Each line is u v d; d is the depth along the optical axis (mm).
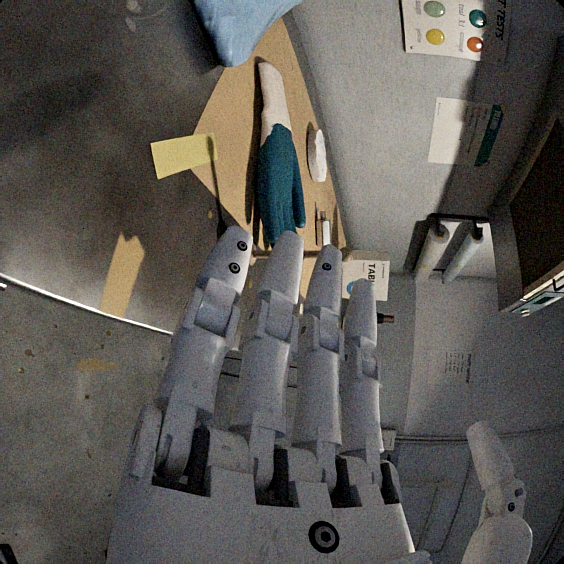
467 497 1115
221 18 159
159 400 57
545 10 150
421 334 1553
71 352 885
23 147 75
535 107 410
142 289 159
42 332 762
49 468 676
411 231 1192
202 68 185
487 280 1506
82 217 114
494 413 1250
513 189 665
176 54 153
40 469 634
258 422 62
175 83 161
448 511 1122
